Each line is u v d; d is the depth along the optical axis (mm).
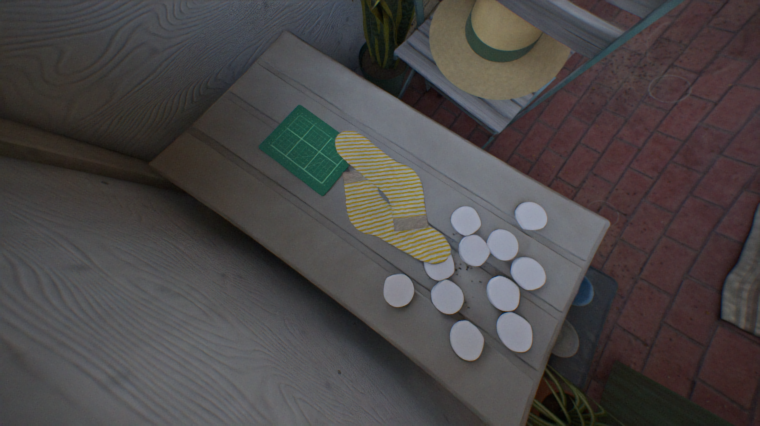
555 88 450
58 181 359
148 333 230
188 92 531
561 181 982
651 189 975
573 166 994
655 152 1009
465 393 359
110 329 218
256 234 408
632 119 1043
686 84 1075
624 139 1023
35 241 259
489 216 418
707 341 865
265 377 263
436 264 382
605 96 1069
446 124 1035
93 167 418
